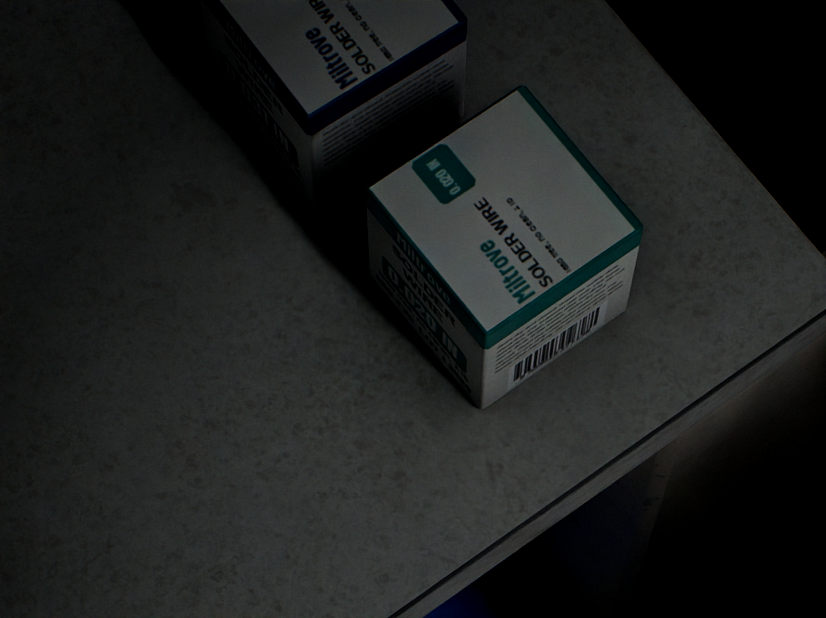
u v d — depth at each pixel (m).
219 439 0.795
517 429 0.803
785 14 1.026
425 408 0.803
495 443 0.801
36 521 0.782
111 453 0.791
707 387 0.812
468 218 0.752
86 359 0.800
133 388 0.798
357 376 0.804
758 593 1.498
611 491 1.275
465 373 0.789
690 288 0.822
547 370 0.810
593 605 1.462
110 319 0.804
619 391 0.809
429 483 0.795
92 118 0.825
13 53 0.830
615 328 0.816
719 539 1.430
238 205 0.820
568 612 1.487
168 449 0.793
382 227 0.763
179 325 0.806
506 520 0.793
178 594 0.779
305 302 0.811
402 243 0.755
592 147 0.835
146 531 0.784
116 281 0.809
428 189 0.754
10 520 0.782
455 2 0.848
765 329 0.819
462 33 0.777
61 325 0.803
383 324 0.811
